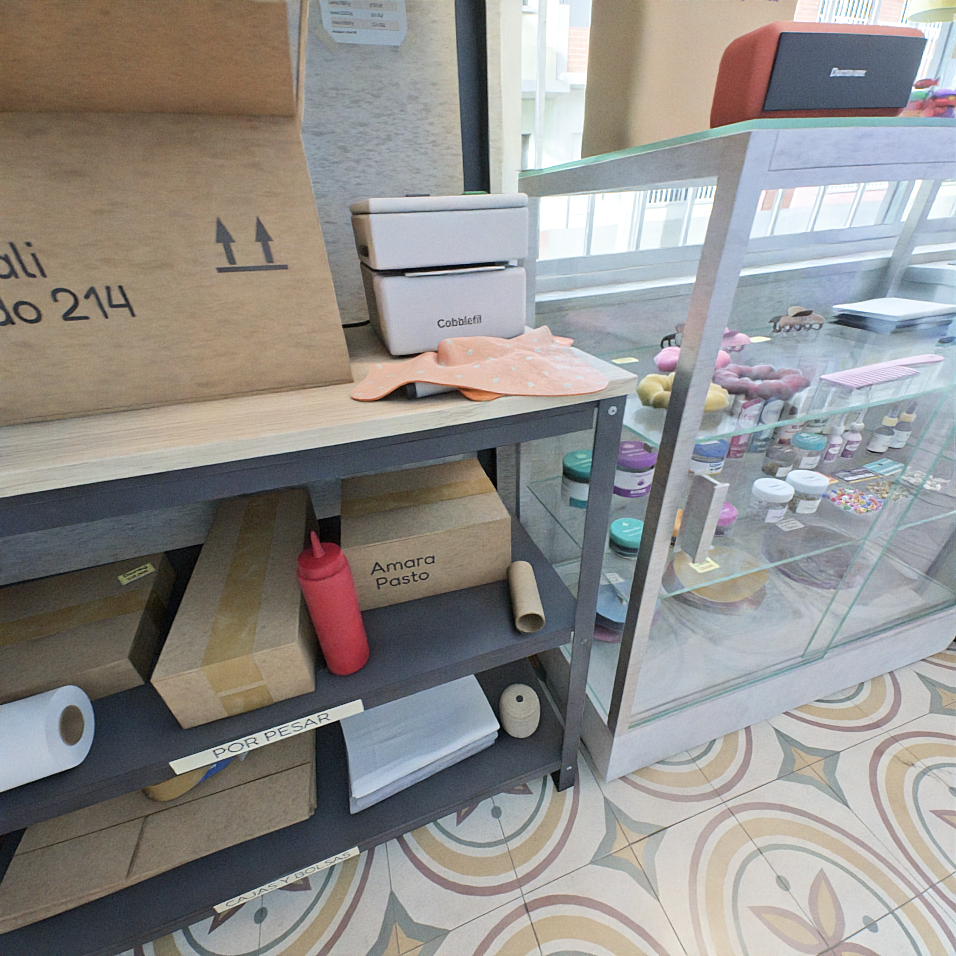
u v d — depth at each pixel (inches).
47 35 8.96
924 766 34.58
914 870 29.41
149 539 32.17
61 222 12.92
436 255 18.53
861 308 35.31
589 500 19.69
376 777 28.99
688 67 20.80
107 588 25.70
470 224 18.38
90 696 21.80
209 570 24.14
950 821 31.56
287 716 20.66
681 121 21.85
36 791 18.63
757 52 15.19
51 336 14.05
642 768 34.90
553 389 15.92
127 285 14.03
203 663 19.06
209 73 10.90
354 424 14.27
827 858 30.10
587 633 24.80
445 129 25.91
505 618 24.86
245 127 13.19
